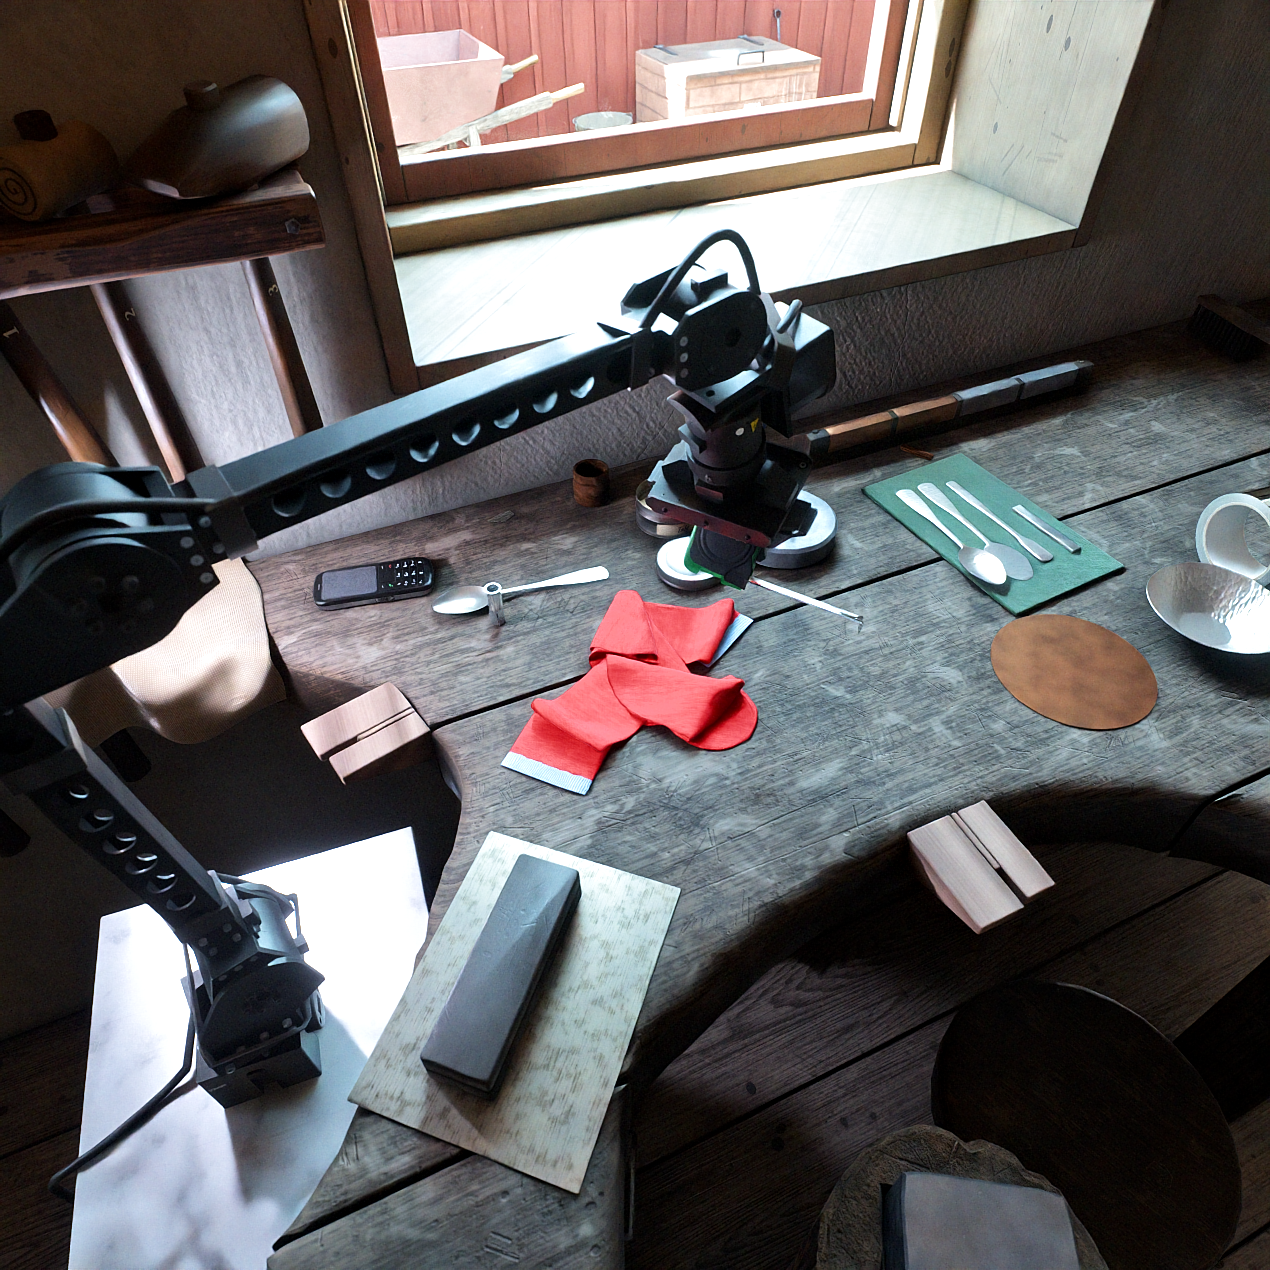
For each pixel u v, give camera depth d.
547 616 0.962
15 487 0.441
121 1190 0.714
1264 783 0.792
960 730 0.841
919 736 0.837
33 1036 1.426
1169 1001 1.445
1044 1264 0.580
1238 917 1.549
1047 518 1.067
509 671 0.903
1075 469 1.151
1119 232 1.277
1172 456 1.169
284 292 0.862
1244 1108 1.046
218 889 0.634
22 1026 1.420
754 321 0.573
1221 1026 1.035
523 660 0.914
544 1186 0.573
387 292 0.891
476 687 0.888
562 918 0.672
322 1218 0.562
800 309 0.652
